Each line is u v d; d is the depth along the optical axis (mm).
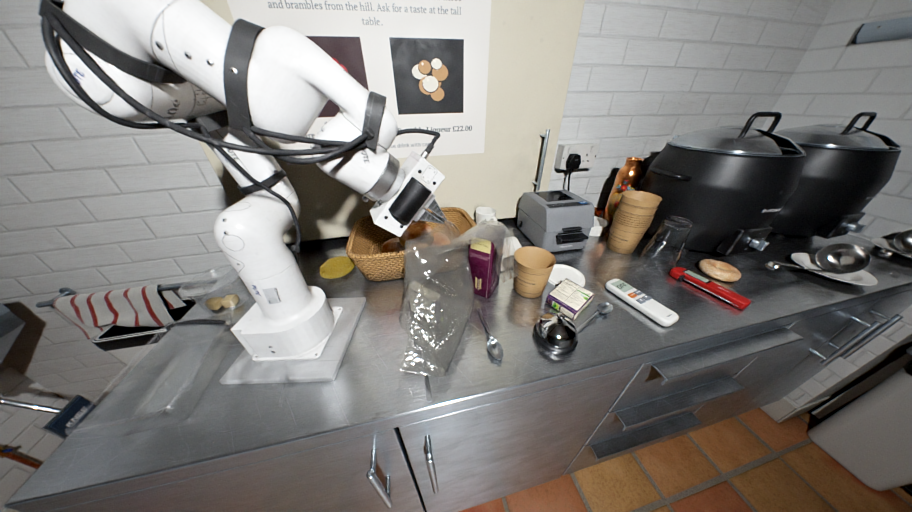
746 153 579
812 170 695
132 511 348
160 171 646
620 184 840
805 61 882
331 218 773
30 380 881
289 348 422
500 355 442
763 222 623
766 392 898
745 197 593
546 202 723
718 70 844
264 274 363
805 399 997
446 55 615
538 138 785
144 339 715
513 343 470
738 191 593
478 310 543
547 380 411
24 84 505
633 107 850
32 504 285
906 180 724
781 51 856
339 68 267
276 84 248
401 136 692
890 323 623
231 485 370
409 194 358
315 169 688
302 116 280
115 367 940
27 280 707
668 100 864
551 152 820
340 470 425
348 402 381
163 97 261
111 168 618
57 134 559
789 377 855
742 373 677
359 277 660
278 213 379
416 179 365
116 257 733
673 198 692
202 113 327
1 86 497
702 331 485
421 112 671
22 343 804
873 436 861
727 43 800
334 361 430
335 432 349
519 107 721
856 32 769
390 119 306
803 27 826
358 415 364
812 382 972
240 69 236
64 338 830
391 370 426
